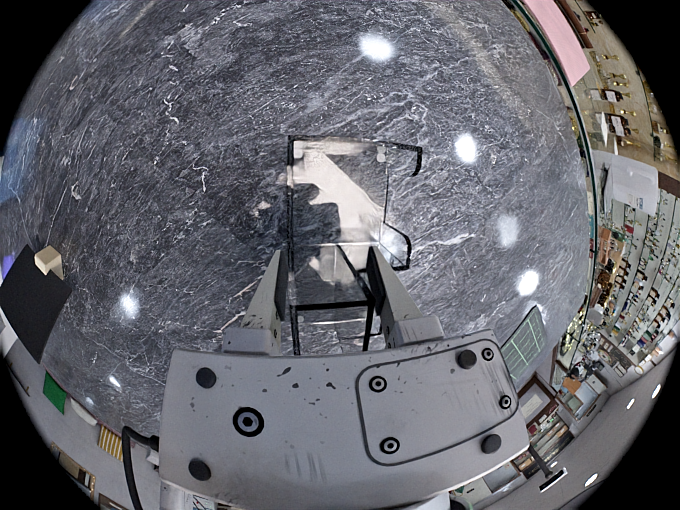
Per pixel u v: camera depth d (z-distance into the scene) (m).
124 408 0.210
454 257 0.215
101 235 0.131
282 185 0.160
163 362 0.191
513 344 0.326
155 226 0.146
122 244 0.142
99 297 0.148
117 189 0.125
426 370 0.054
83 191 0.110
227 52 0.112
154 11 0.061
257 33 0.110
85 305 0.143
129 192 0.130
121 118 0.104
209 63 0.112
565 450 1.675
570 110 0.405
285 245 0.176
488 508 1.855
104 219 0.128
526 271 0.259
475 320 0.262
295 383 0.051
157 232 0.148
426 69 0.145
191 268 0.166
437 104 0.158
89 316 0.149
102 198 0.122
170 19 0.076
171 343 0.185
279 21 0.109
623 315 1.069
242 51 0.114
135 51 0.078
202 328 0.186
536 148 0.194
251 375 0.052
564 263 0.296
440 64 0.144
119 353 0.174
